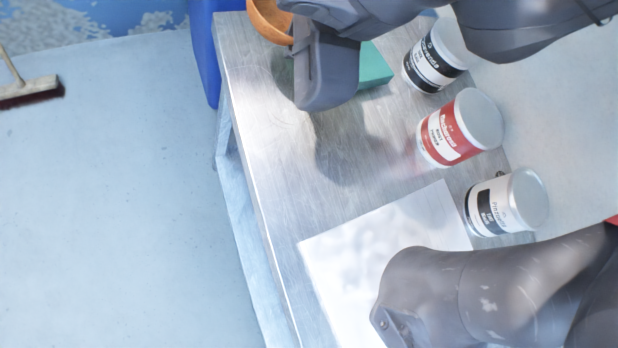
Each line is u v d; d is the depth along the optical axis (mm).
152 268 1082
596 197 450
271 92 477
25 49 1105
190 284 1110
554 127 510
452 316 305
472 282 288
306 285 405
